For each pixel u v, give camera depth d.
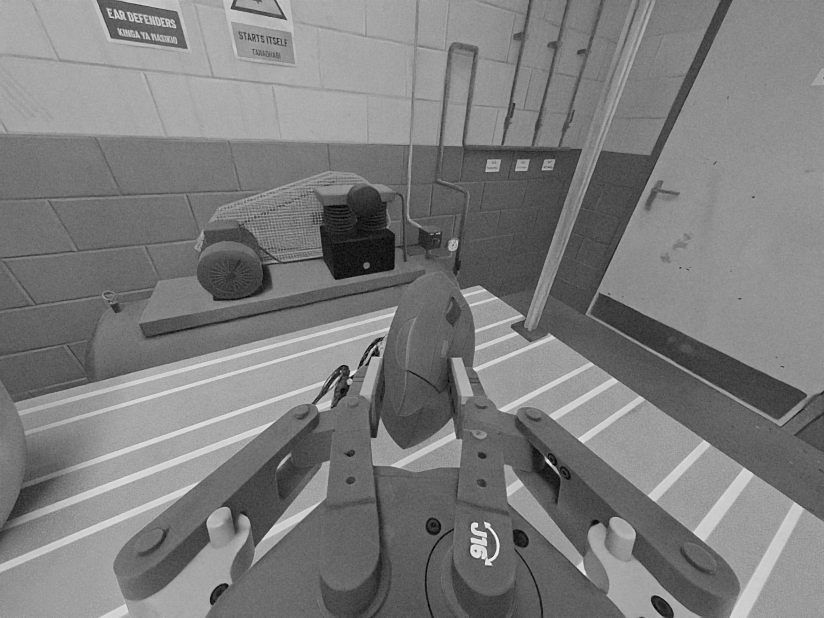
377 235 1.170
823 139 1.231
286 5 1.032
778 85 1.304
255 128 1.161
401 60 1.284
